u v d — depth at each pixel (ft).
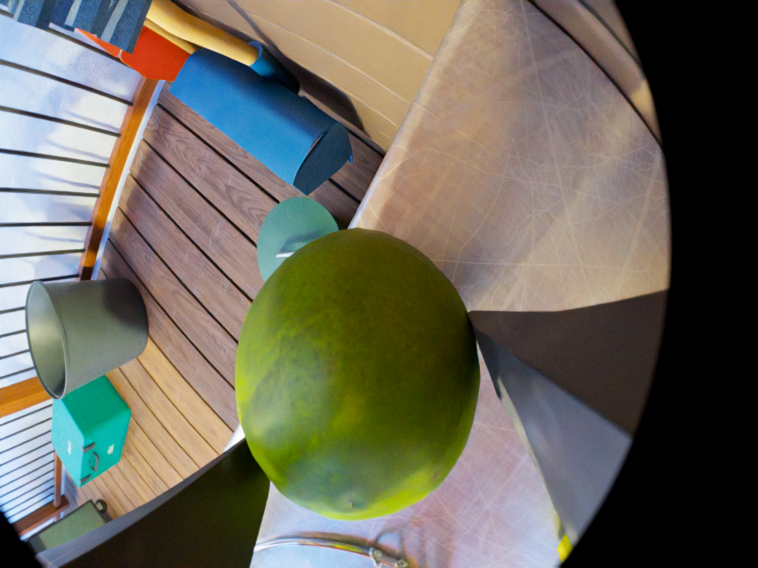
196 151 3.994
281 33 1.564
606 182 0.307
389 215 0.417
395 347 0.203
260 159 1.902
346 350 0.204
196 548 0.205
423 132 0.399
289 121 1.880
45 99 3.378
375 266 0.242
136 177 4.363
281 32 1.545
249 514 0.262
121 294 4.018
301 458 0.206
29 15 0.176
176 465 4.335
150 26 1.841
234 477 0.271
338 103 2.415
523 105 0.350
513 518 0.351
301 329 0.223
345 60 1.340
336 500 0.204
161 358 4.297
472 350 0.231
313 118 1.918
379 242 0.270
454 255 0.391
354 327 0.210
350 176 3.387
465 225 0.385
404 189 0.410
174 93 2.111
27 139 3.515
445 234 0.394
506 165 0.364
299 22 1.237
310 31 1.265
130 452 4.709
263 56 1.850
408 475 0.193
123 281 4.302
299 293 0.242
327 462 0.198
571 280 0.333
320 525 0.459
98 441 3.935
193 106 2.055
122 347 3.816
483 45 0.364
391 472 0.191
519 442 0.356
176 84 2.113
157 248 4.244
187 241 4.067
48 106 3.376
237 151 3.802
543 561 0.319
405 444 0.189
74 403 3.876
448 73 0.384
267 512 0.490
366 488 0.194
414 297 0.225
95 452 3.953
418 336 0.208
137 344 4.130
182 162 4.071
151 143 4.255
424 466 0.192
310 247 0.288
